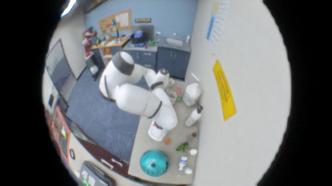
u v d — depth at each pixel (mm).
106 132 1351
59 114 394
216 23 572
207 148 507
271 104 97
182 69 2094
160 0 1318
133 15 1635
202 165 467
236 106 331
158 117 408
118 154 1146
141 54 1913
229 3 273
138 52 1878
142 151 608
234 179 121
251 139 162
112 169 454
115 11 1452
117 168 548
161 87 755
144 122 775
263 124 120
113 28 1873
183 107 908
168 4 1390
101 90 277
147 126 755
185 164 561
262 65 154
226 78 462
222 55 525
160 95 505
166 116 420
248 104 241
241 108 288
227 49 450
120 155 1145
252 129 177
